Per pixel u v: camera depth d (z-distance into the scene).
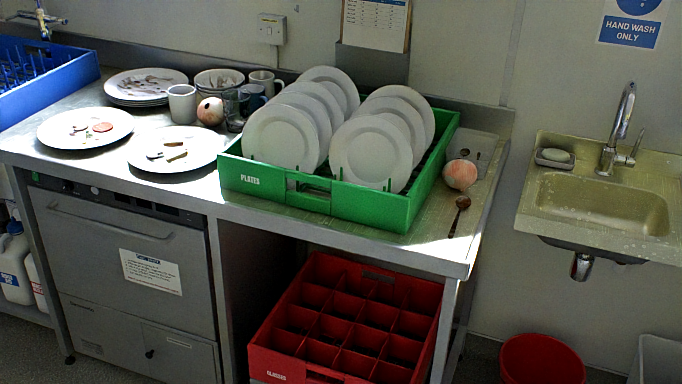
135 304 1.953
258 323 2.196
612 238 1.529
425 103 1.645
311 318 2.078
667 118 1.694
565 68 1.723
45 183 1.814
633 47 1.635
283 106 1.537
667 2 1.555
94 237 1.858
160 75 2.125
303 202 1.526
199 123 1.911
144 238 1.705
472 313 2.273
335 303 2.171
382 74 1.883
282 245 2.253
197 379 2.043
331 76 1.764
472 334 2.315
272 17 1.923
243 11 1.988
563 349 2.091
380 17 1.822
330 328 2.069
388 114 1.621
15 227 2.162
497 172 1.706
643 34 1.611
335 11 1.878
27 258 2.115
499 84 1.812
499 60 1.777
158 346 2.028
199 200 1.564
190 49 2.133
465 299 2.168
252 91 1.950
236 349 2.060
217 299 1.785
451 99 1.869
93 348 2.176
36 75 2.154
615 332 2.096
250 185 1.565
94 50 2.123
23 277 2.182
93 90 2.091
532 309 2.169
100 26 2.220
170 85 2.074
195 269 1.769
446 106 1.883
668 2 1.555
